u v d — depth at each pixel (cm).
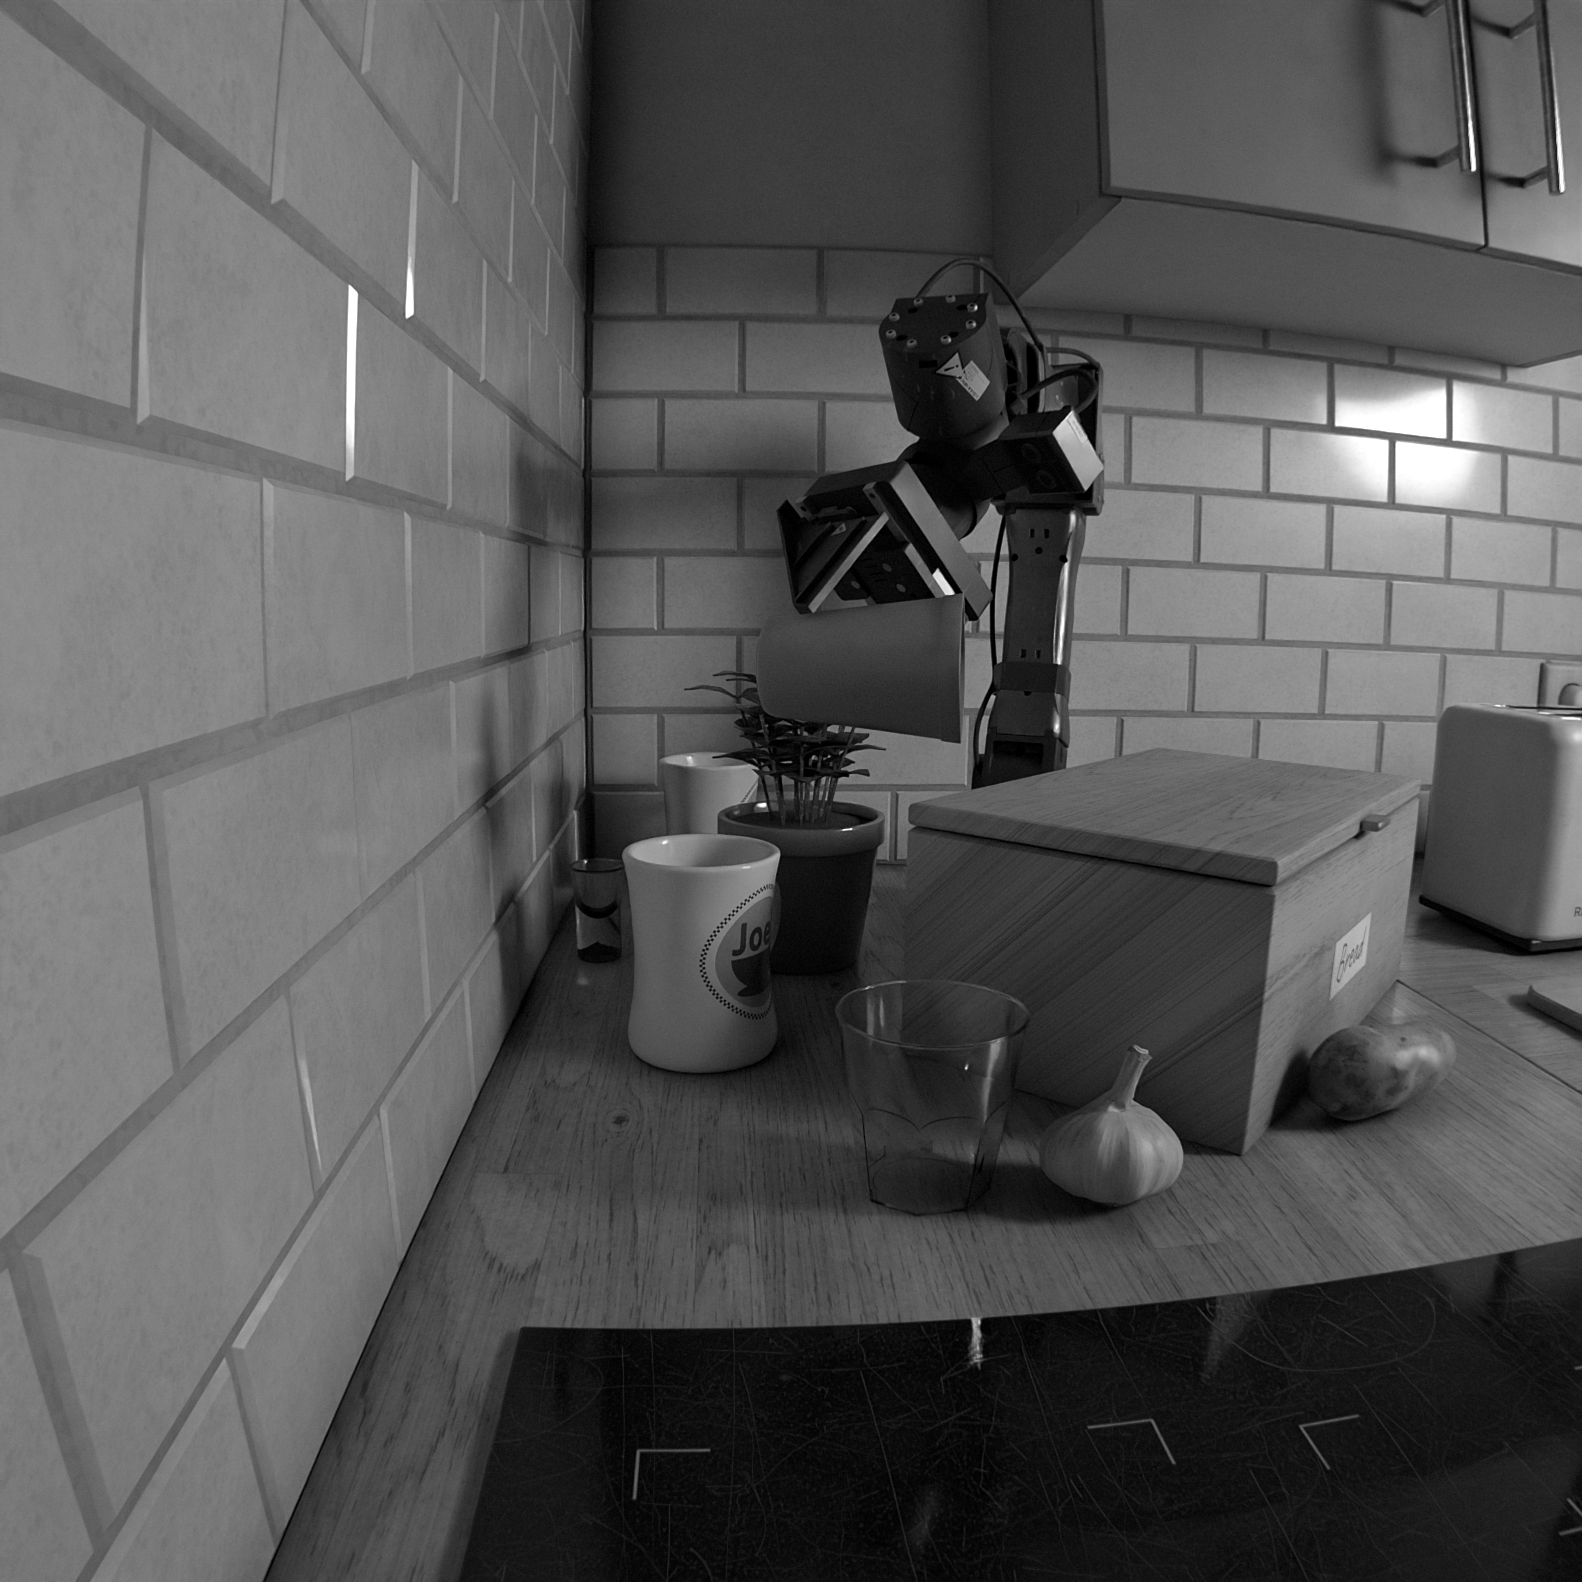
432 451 48.0
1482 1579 24.7
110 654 21.5
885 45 99.0
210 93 23.3
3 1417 15.9
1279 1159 51.5
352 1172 36.7
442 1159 49.5
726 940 61.7
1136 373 105.2
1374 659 111.2
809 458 105.0
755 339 102.9
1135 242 81.4
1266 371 105.7
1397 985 75.4
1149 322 104.4
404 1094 43.8
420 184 43.0
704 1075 62.5
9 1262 17.1
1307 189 70.7
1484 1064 60.9
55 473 18.9
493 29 53.9
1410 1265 41.5
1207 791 67.8
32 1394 16.9
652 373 102.9
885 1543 28.6
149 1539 20.1
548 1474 31.2
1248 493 107.9
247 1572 24.6
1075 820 58.6
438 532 49.7
